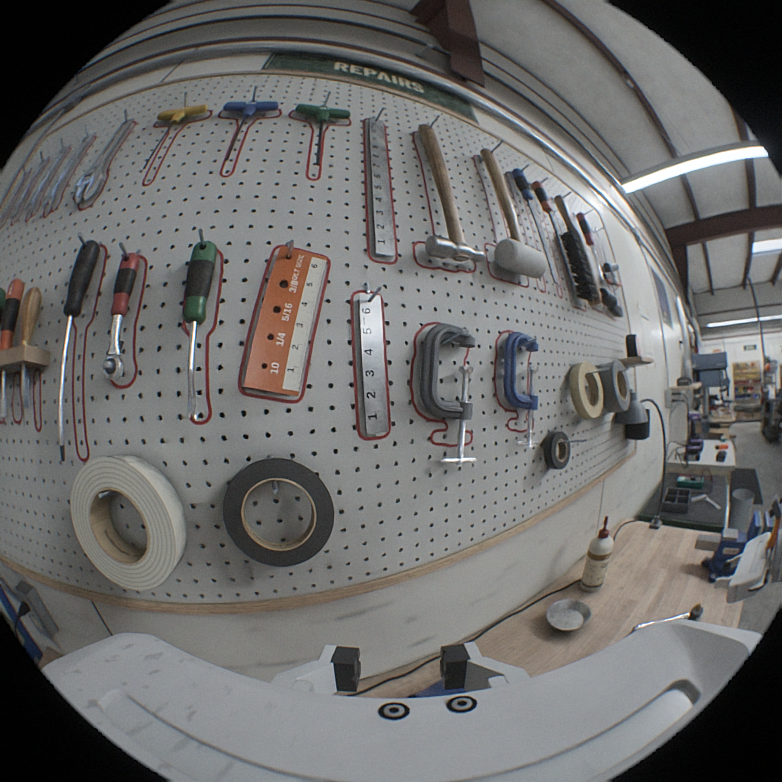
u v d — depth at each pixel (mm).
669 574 371
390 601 379
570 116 1136
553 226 522
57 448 171
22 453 129
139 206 222
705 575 268
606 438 632
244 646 275
